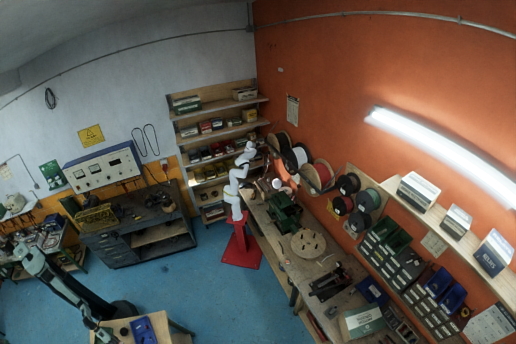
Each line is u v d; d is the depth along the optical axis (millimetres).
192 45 1935
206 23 1856
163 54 1856
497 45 288
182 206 2532
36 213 1864
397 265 914
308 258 1519
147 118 2146
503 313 294
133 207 2222
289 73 1749
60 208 2064
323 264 1585
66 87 1496
